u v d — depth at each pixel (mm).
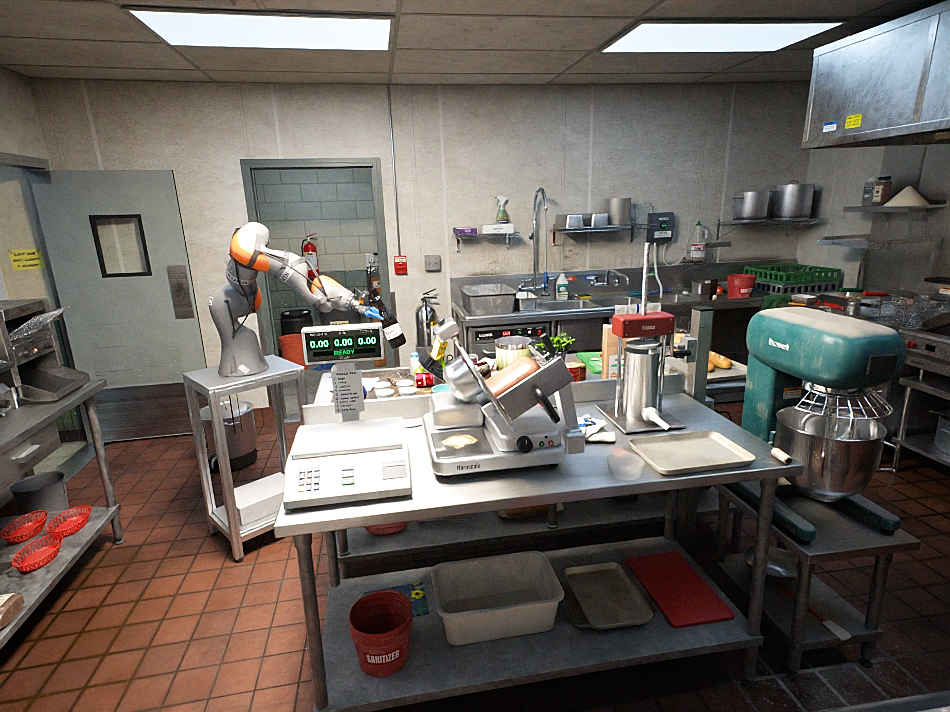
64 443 4397
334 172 6330
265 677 2141
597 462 1806
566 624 2048
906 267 4079
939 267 3851
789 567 2391
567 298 4720
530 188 4536
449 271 4594
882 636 2257
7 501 3247
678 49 3423
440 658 1915
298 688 2087
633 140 4580
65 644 2356
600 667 1883
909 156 4006
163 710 2026
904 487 3357
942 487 3350
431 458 1723
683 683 2056
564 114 4434
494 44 3211
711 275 4963
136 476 3802
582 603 2110
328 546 2239
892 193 4147
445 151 4350
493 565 2195
